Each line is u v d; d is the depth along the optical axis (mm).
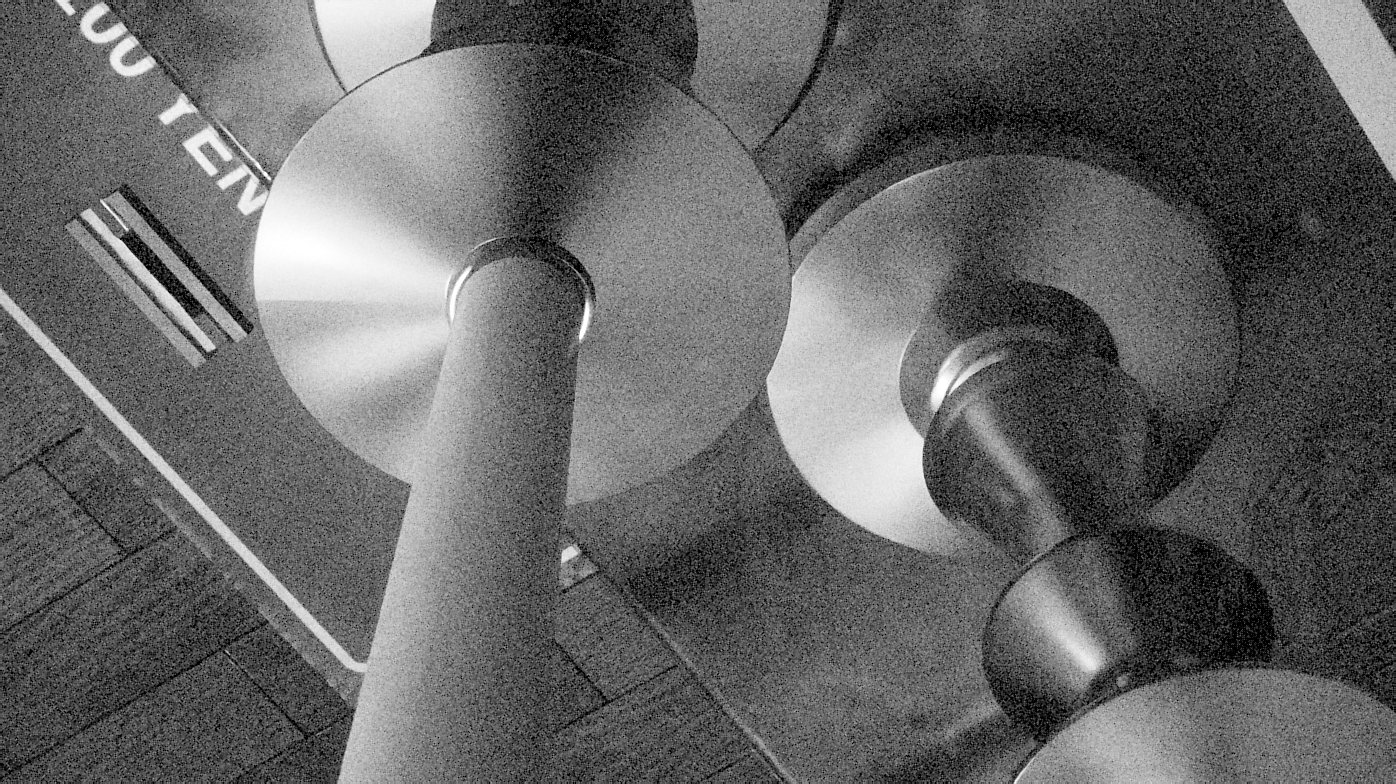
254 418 472
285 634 496
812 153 361
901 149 352
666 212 190
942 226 346
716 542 392
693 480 387
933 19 352
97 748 1148
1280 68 357
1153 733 216
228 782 1160
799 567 395
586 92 187
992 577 397
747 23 330
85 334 463
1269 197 366
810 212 355
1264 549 396
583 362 195
